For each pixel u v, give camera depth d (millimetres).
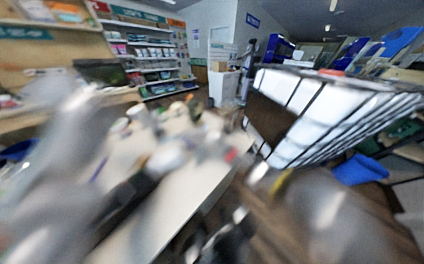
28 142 922
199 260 279
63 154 98
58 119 101
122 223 219
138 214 235
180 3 3171
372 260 70
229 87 2378
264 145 1033
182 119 582
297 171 1140
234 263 225
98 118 128
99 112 125
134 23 1823
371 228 822
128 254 184
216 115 2281
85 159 112
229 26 2793
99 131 126
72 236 90
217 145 296
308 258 684
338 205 93
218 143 293
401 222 842
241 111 2504
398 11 2407
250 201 972
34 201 81
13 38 717
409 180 925
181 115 613
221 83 2119
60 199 92
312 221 98
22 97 98
